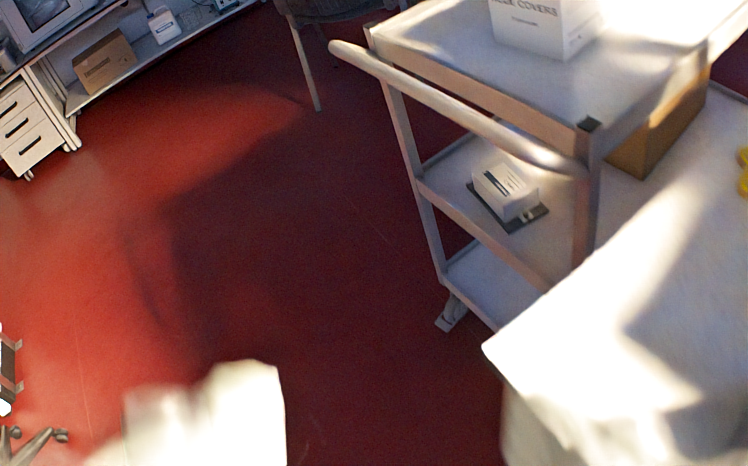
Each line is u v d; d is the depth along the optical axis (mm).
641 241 361
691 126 940
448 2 862
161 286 1839
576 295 350
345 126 2196
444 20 812
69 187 2683
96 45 2999
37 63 3037
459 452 1135
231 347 1550
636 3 708
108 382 1581
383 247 1659
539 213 900
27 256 2329
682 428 257
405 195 1795
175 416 70
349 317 1508
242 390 90
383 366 1362
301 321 1547
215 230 1969
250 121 2478
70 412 1528
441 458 1137
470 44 732
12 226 2637
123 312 1803
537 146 489
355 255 1670
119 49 2958
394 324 1446
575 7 598
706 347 286
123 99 3339
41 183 2887
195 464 57
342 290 1586
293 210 1912
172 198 2223
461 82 669
